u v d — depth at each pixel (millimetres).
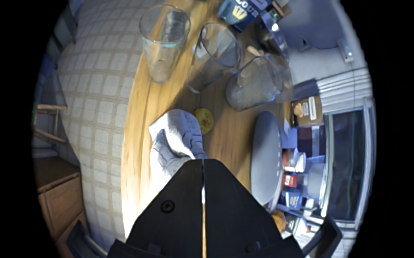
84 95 612
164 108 261
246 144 364
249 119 376
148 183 235
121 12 733
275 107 466
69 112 499
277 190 453
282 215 373
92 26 531
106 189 706
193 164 86
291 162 369
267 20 425
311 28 378
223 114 330
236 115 351
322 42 317
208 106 311
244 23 340
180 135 137
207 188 62
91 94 659
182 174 75
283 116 502
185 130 158
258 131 330
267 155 316
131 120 226
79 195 440
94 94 678
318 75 435
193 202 53
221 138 323
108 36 699
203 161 98
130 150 222
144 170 234
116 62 781
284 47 438
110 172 744
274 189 339
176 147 171
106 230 630
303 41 475
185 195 57
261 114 352
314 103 389
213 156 310
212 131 312
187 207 50
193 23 305
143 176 232
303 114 464
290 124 545
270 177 321
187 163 87
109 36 705
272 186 329
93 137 676
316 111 376
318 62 411
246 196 55
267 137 322
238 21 340
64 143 449
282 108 503
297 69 626
